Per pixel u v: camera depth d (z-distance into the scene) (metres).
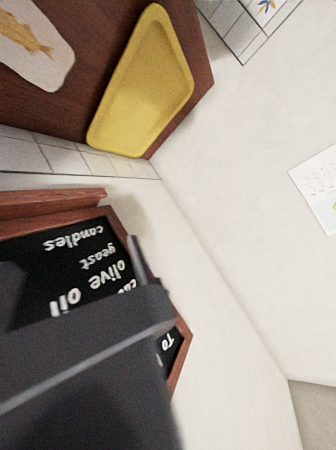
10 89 0.219
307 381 0.623
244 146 0.489
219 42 0.428
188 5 0.244
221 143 0.525
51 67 0.219
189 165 0.617
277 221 0.506
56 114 0.293
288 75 0.374
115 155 0.500
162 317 0.064
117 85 0.295
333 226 0.422
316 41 0.328
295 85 0.374
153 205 0.540
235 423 0.316
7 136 0.249
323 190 0.411
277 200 0.487
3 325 0.070
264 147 0.460
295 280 0.530
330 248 0.445
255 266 0.598
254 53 0.394
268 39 0.370
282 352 0.648
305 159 0.414
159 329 0.060
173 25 0.261
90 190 0.255
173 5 0.234
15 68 0.197
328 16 0.305
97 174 0.385
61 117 0.304
